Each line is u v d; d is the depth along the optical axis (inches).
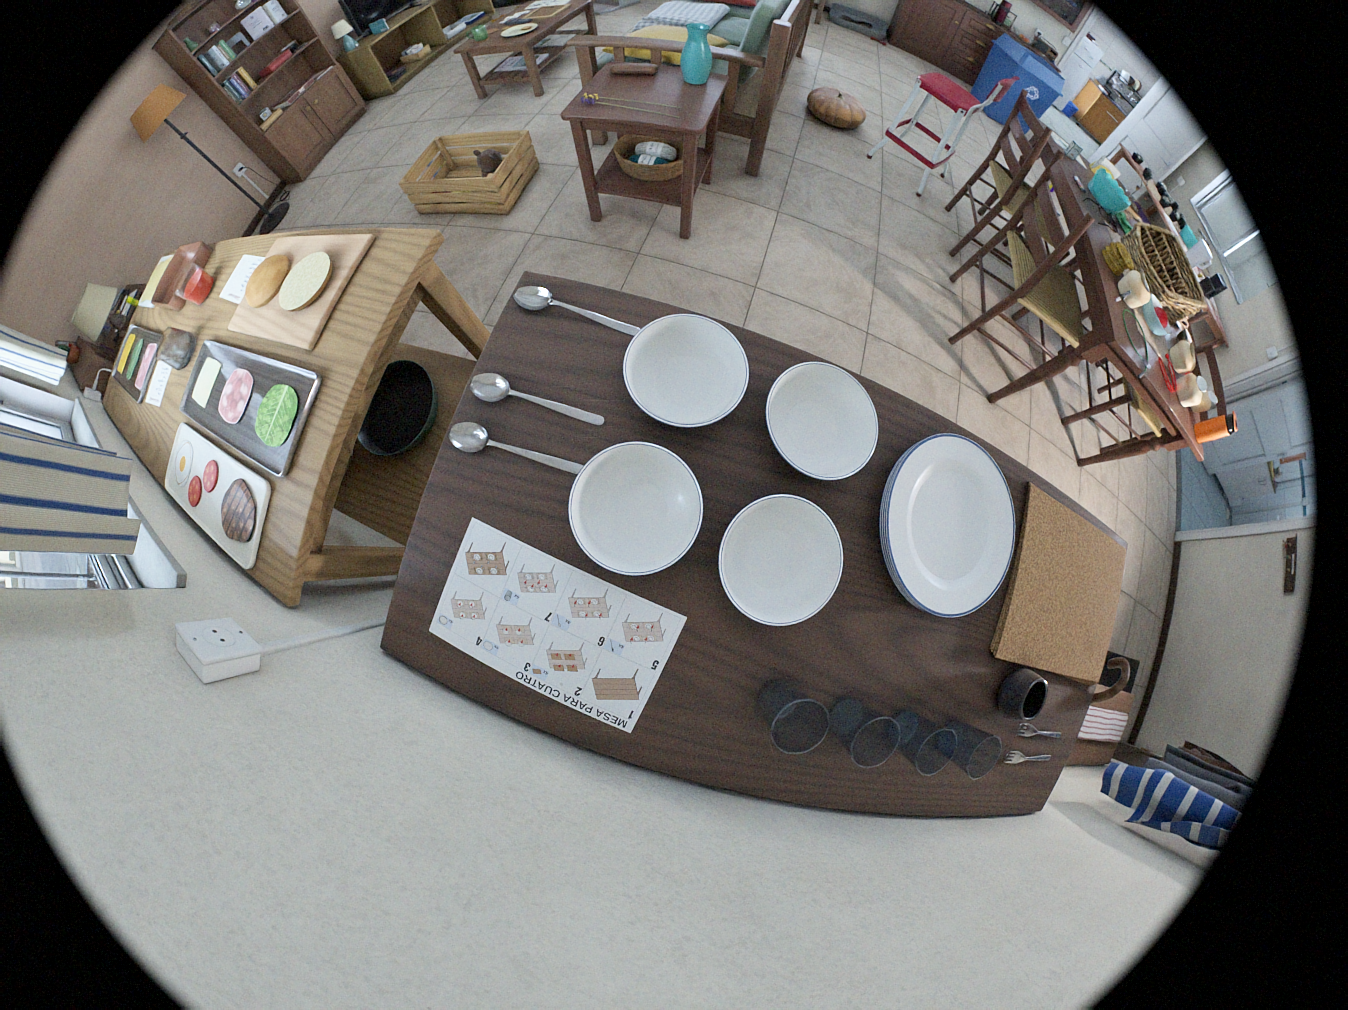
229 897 3.11
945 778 18.06
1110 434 42.57
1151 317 19.62
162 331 22.88
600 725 19.72
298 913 4.19
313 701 13.25
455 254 57.82
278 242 21.20
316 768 9.81
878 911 9.66
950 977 4.66
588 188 49.22
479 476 21.24
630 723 19.64
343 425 20.13
